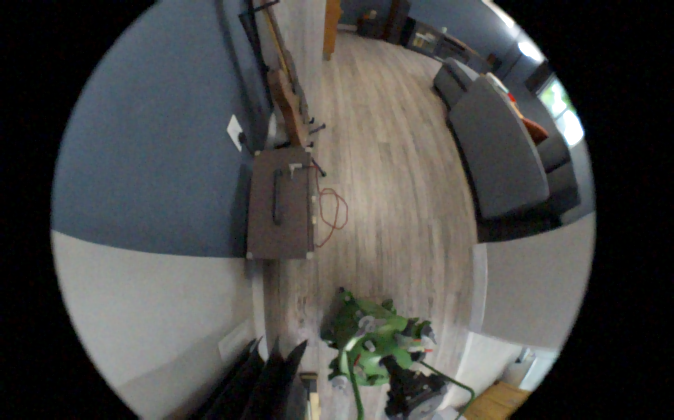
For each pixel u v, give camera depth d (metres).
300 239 0.452
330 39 0.912
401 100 1.070
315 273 0.751
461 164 0.959
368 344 0.351
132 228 0.129
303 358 0.643
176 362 0.139
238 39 0.275
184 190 0.255
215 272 0.364
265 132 0.760
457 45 1.034
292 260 0.760
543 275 0.239
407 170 0.903
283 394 0.201
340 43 1.339
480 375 0.535
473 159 0.812
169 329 0.162
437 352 0.649
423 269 0.774
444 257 0.793
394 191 0.865
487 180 0.711
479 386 0.483
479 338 0.653
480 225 0.854
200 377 0.179
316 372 0.623
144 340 0.096
